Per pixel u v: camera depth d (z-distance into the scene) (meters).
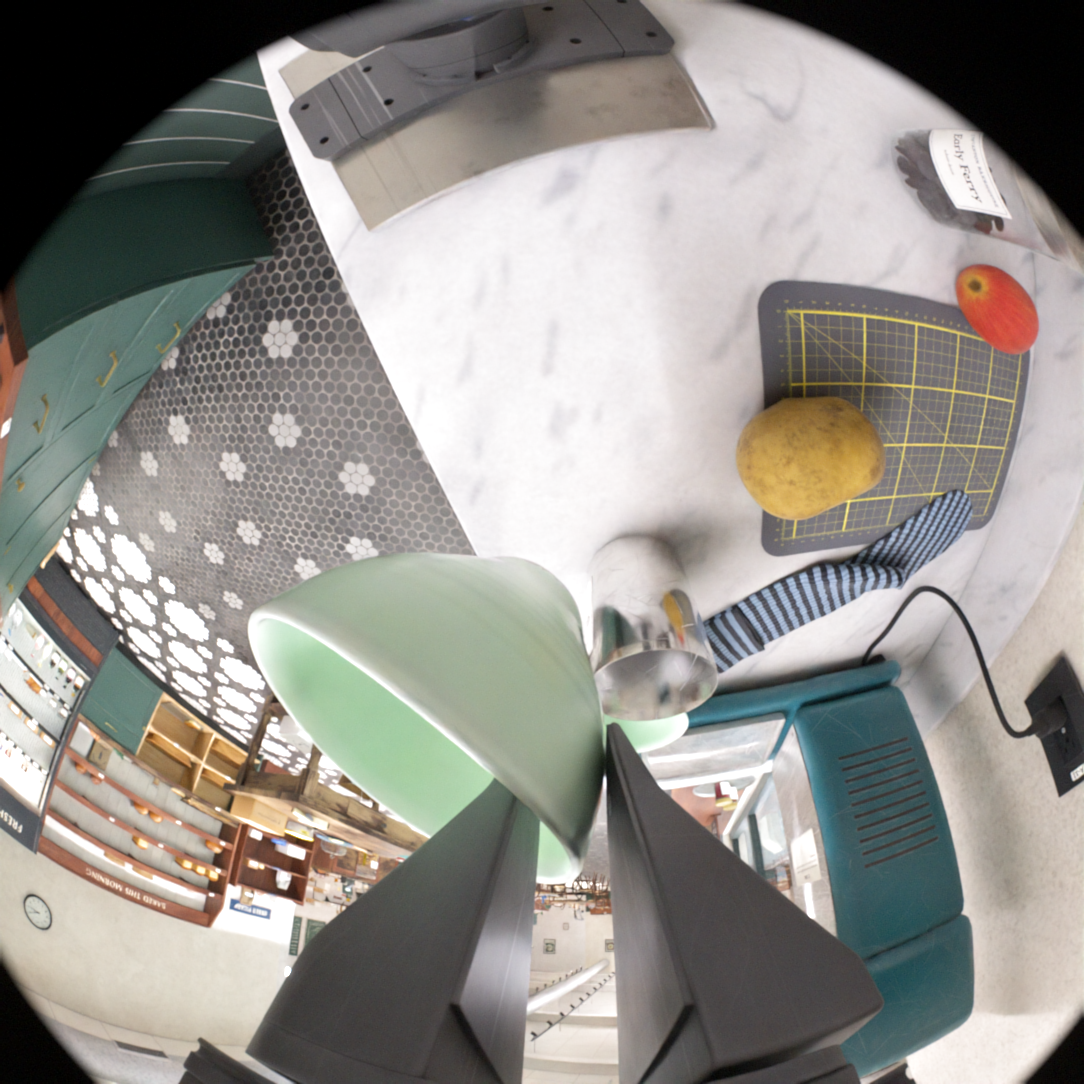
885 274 0.121
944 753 0.385
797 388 0.197
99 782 1.480
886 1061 0.110
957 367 0.148
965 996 0.109
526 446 0.246
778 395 0.204
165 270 0.267
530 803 0.063
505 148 0.094
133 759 1.826
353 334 0.806
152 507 1.126
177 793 2.239
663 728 0.403
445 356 0.197
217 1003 1.629
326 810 1.580
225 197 0.295
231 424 0.943
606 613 0.256
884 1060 0.112
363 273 0.150
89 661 1.494
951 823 0.343
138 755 2.093
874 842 0.282
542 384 0.213
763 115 0.058
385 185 0.103
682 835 0.053
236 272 0.479
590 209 0.130
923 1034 0.108
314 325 0.762
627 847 0.061
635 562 0.273
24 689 0.952
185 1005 1.264
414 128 0.075
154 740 2.134
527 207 0.129
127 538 1.227
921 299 0.122
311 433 1.023
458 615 0.073
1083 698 0.127
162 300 0.335
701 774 0.558
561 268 0.158
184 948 1.696
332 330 0.785
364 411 0.991
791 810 0.427
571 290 0.169
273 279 0.618
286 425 0.987
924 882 0.228
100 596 1.540
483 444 0.244
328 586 0.071
